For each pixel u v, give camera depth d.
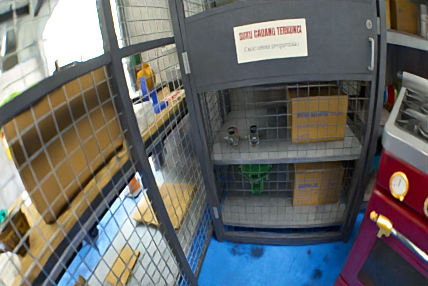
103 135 0.493
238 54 0.677
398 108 0.379
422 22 0.455
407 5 0.538
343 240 0.893
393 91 0.738
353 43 0.503
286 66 0.638
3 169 1.395
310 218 1.003
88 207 0.411
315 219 0.900
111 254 0.994
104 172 0.479
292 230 1.131
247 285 0.916
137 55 1.523
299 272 0.881
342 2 0.459
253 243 1.141
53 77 0.262
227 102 1.476
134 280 0.837
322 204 1.052
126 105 0.502
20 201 0.441
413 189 0.245
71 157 0.373
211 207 1.078
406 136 0.271
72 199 0.385
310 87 0.911
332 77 0.590
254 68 0.682
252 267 1.002
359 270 0.454
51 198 0.301
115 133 0.545
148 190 0.618
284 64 0.638
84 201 0.380
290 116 0.936
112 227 1.487
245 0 0.582
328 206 1.021
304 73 0.625
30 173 0.246
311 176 0.994
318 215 0.998
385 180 0.337
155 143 0.755
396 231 0.276
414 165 0.238
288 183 1.308
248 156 0.936
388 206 0.331
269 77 0.678
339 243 0.915
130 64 1.529
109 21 0.408
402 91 0.472
